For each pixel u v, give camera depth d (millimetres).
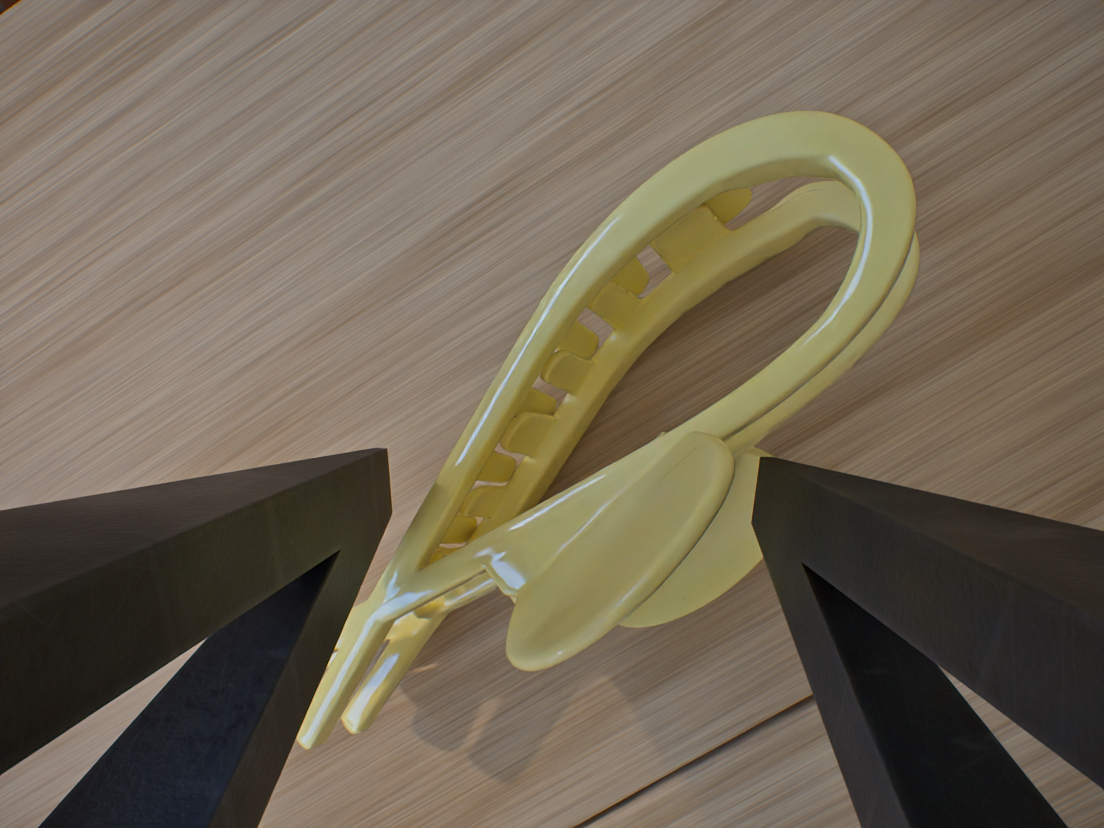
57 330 128
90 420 129
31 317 128
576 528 101
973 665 60
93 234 126
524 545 103
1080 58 116
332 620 95
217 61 122
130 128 123
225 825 74
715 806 132
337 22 120
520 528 104
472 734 133
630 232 99
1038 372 122
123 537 61
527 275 123
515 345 105
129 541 60
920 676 82
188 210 125
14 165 125
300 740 115
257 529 75
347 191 123
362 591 131
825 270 121
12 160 125
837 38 117
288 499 81
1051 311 121
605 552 91
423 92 121
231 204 124
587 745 132
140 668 59
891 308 101
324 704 114
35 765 137
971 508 76
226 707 80
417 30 120
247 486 81
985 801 72
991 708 128
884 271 89
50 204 125
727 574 124
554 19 119
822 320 93
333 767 135
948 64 117
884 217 88
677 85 119
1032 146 118
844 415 124
